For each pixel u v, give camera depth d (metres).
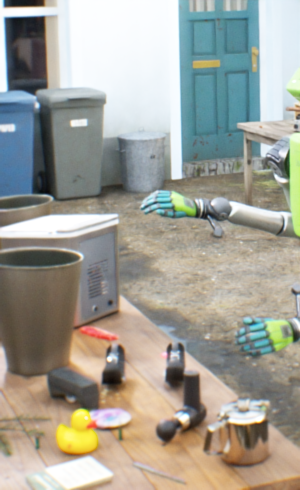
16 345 2.837
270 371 4.933
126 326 3.236
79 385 2.601
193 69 9.733
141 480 2.249
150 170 8.999
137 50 9.332
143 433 2.479
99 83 9.224
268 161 3.293
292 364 5.017
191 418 2.476
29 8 9.053
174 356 2.759
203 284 6.330
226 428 2.305
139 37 9.326
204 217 3.357
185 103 9.737
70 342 2.899
